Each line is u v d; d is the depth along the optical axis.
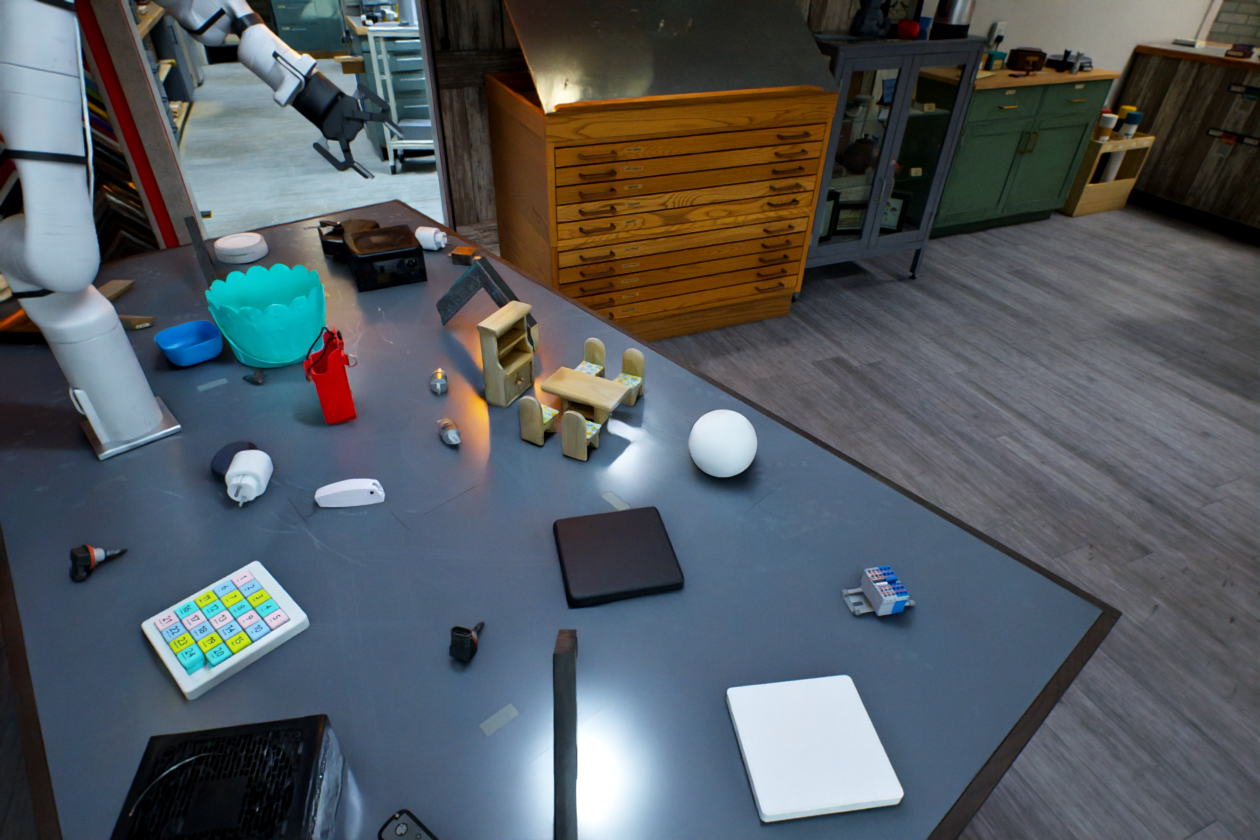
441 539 0.924
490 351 1.115
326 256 1.677
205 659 0.760
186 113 6.447
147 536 0.921
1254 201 4.124
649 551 0.888
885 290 3.585
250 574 0.846
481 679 0.756
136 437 1.074
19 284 0.936
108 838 0.621
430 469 1.040
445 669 0.766
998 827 1.462
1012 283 3.680
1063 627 0.824
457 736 0.703
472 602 0.841
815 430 2.591
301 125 6.158
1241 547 2.135
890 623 0.825
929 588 0.869
